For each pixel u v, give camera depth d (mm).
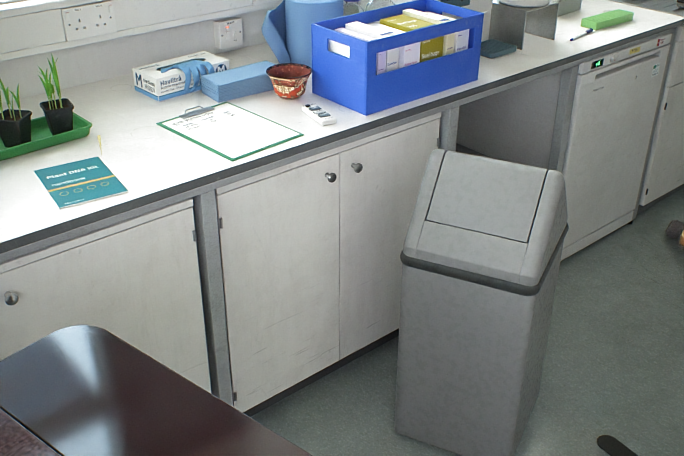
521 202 1942
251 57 2546
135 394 1243
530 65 2492
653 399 2482
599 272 3116
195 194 1837
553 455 2275
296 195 2082
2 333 1650
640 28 2865
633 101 3015
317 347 2384
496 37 2692
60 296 1707
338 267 2306
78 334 1375
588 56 2652
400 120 2204
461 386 2139
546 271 1971
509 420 2122
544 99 2860
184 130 2011
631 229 3413
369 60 2044
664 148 3330
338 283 2333
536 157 2973
